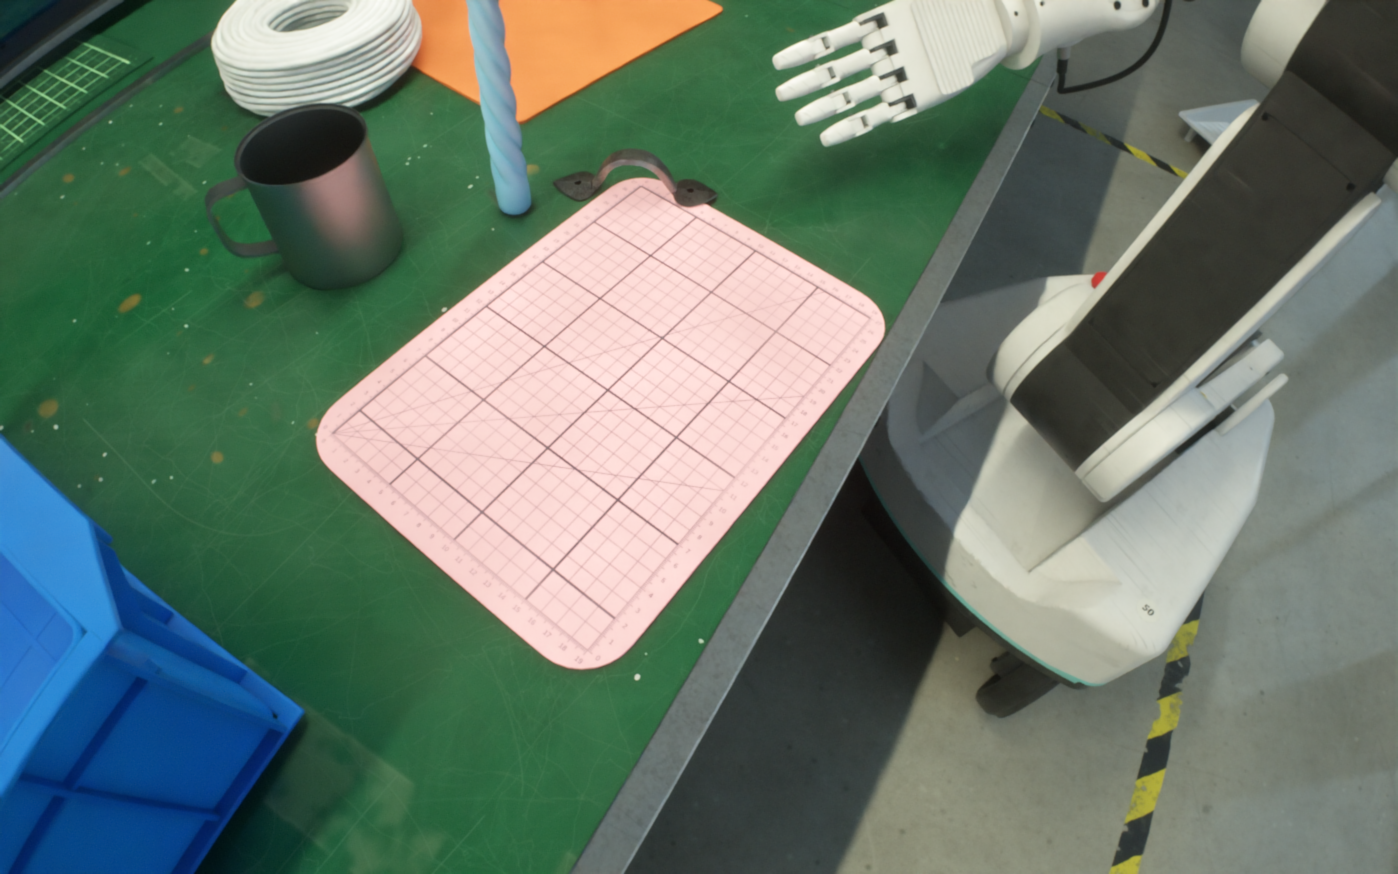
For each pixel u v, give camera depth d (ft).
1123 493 3.069
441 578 1.128
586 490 1.219
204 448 1.204
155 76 1.761
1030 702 3.069
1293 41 1.436
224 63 1.552
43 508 0.635
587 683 1.066
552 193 1.598
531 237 1.521
